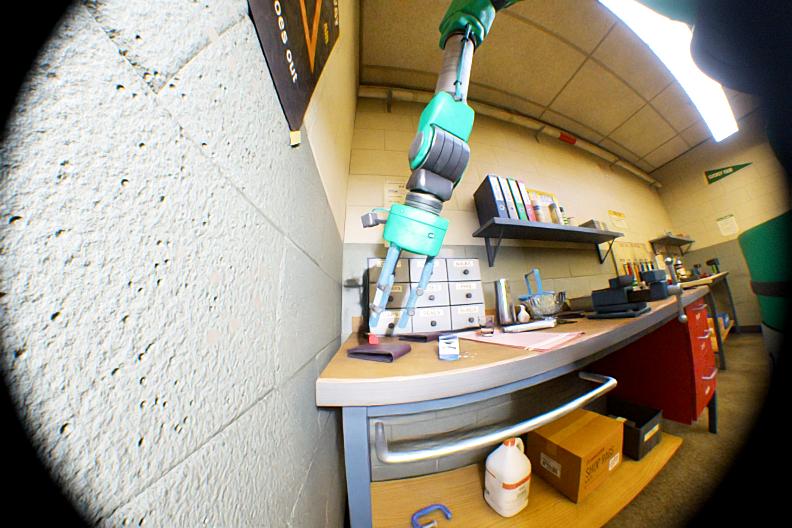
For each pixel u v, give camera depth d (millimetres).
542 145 1465
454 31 251
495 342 396
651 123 1212
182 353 84
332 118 520
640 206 1562
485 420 749
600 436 400
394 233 276
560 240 1098
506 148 1344
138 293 61
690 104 808
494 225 877
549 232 960
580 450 381
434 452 180
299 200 315
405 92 1226
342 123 714
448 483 532
